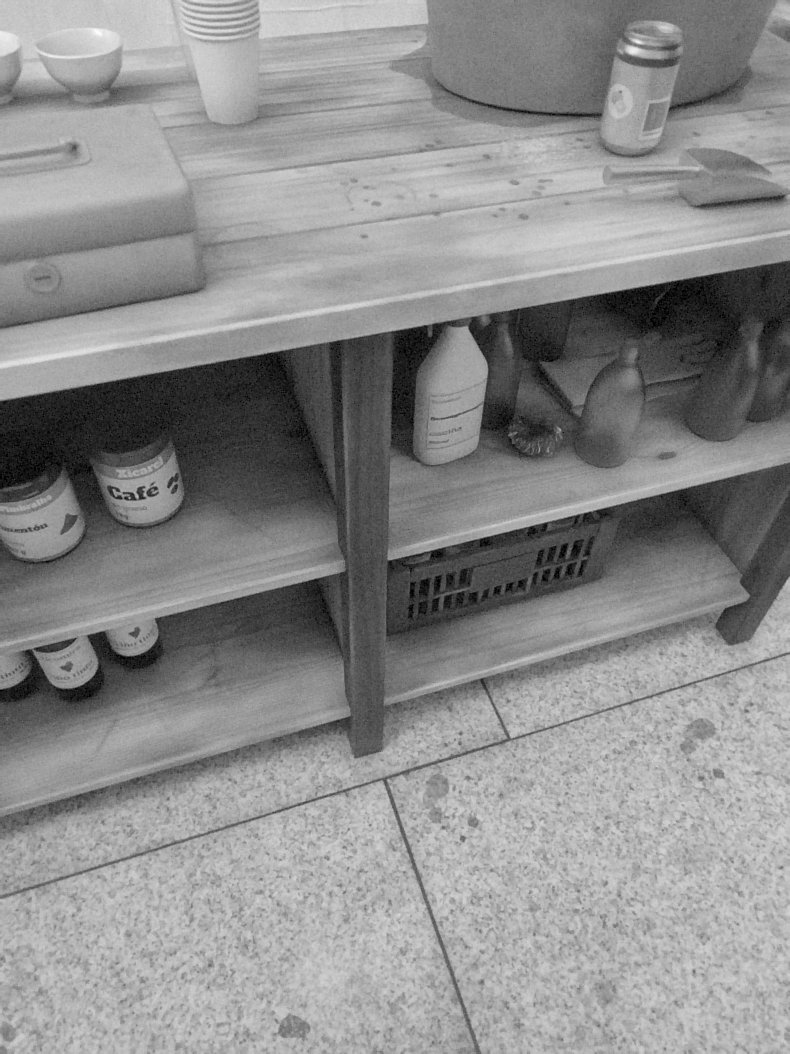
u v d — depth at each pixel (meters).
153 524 1.006
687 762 1.353
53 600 0.933
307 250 0.732
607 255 0.737
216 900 1.192
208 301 0.674
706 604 1.398
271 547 0.993
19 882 1.203
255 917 1.177
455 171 0.845
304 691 1.268
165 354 0.648
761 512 1.361
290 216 0.773
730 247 0.760
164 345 0.642
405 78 1.017
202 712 1.240
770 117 0.957
